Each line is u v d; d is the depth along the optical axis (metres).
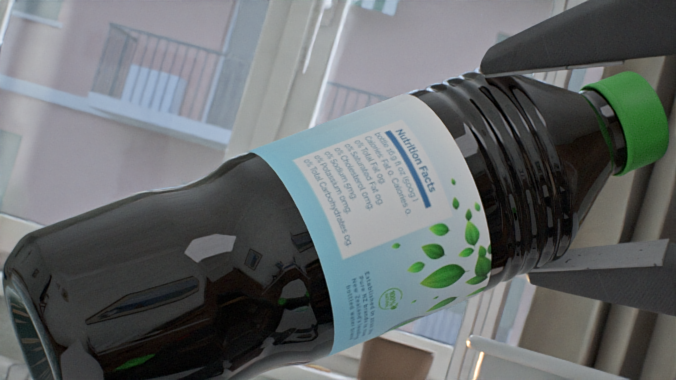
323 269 0.546
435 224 0.557
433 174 0.558
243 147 3.288
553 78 1.159
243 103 3.296
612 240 2.864
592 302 2.883
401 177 0.556
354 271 0.549
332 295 0.549
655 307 0.595
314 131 0.571
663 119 0.599
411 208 0.554
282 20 3.298
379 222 0.551
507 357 0.828
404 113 0.571
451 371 1.148
